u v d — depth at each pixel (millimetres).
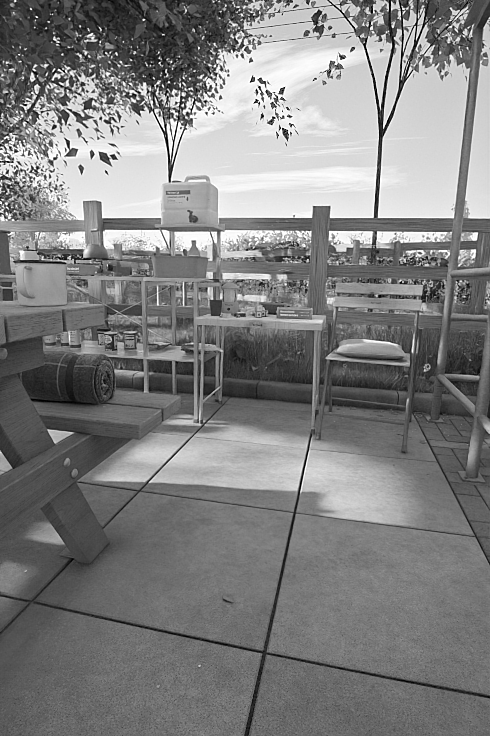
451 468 1890
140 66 4931
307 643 960
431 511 1529
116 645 940
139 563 1216
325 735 760
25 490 858
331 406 2645
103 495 1590
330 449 2076
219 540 1334
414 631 997
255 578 1167
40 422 957
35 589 1102
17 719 772
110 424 1062
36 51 4381
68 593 1092
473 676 880
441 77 3578
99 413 1119
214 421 2443
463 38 3464
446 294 2386
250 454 1997
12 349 799
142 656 915
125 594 1095
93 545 1210
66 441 1035
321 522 1446
